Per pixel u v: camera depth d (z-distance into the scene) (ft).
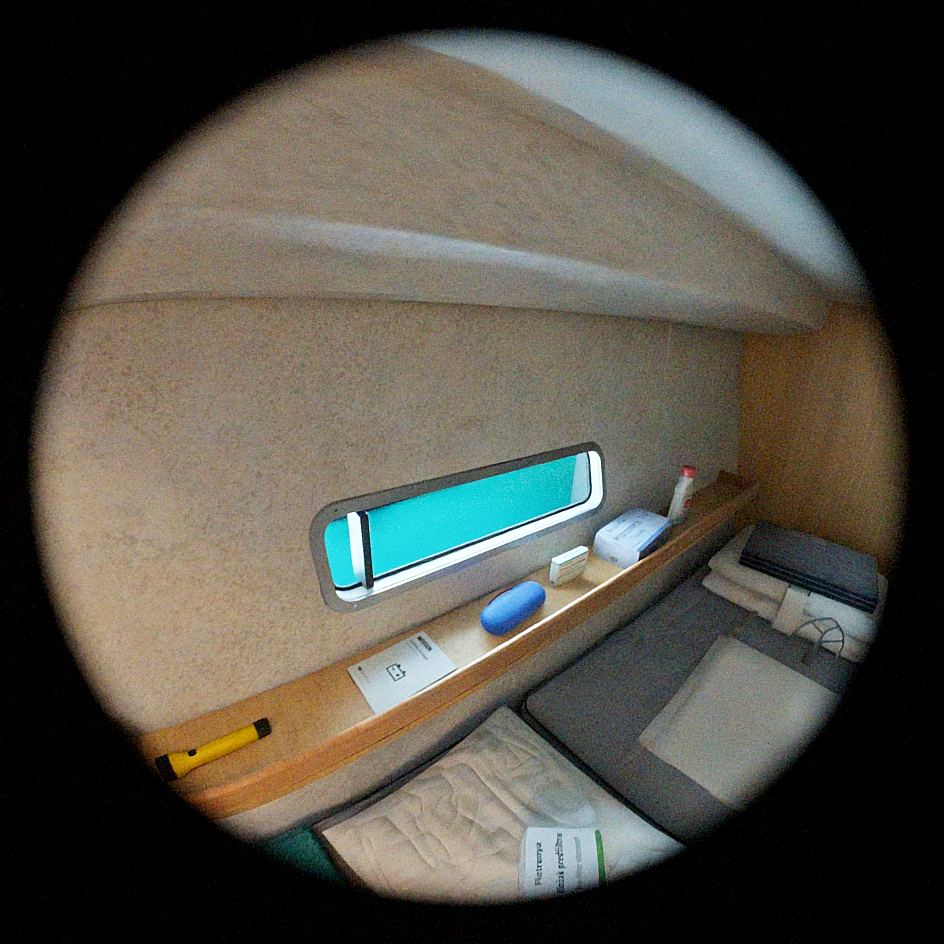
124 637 1.429
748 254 2.100
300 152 0.767
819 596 3.019
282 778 1.342
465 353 2.281
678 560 4.358
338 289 1.339
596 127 1.022
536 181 1.126
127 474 1.432
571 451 2.985
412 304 2.010
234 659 1.731
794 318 3.202
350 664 2.013
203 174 0.685
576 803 1.609
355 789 2.182
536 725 2.565
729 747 2.233
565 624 2.291
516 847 1.417
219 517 1.662
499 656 1.961
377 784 2.265
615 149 1.161
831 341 3.975
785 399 4.538
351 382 1.926
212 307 1.484
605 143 1.125
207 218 0.753
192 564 1.599
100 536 1.381
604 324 2.964
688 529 3.212
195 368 1.504
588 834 1.256
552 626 2.199
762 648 3.066
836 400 4.072
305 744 1.567
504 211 1.129
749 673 2.667
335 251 1.052
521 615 2.293
